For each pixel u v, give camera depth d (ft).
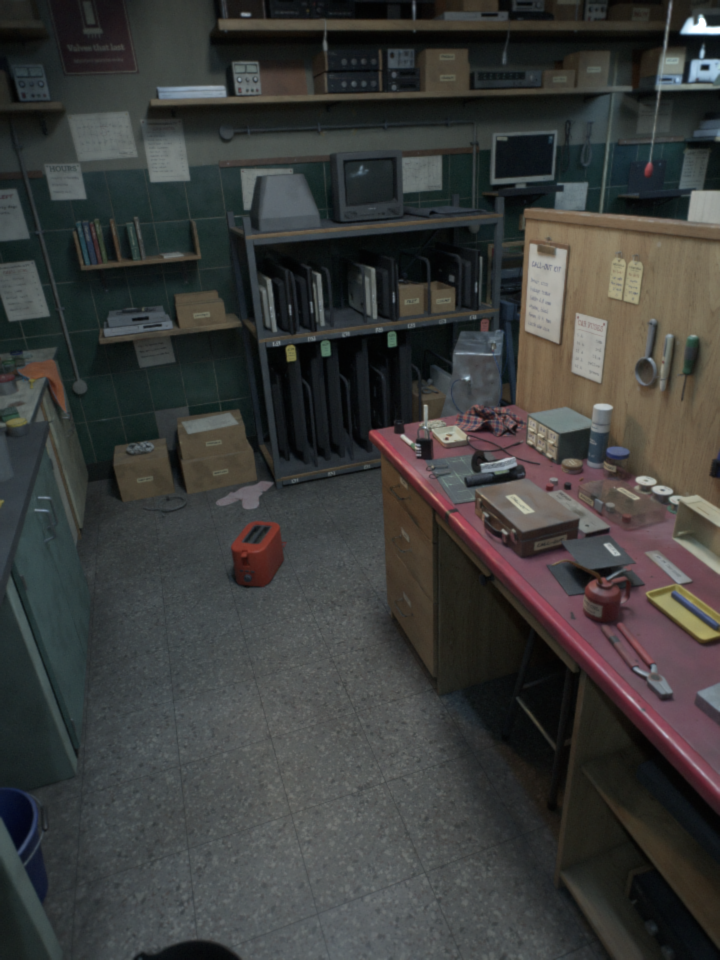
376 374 13.344
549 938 5.156
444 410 11.052
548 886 5.519
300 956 5.130
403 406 13.143
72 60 10.338
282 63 11.293
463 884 5.570
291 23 10.085
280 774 6.667
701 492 5.479
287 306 11.179
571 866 5.400
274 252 12.568
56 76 10.363
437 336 14.450
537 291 7.171
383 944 5.178
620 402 6.241
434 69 11.360
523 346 7.696
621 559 4.619
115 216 11.435
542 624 4.504
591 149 13.834
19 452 7.467
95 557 10.620
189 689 7.821
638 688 3.800
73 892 5.680
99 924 5.427
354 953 5.130
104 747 7.097
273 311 11.413
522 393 7.919
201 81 11.031
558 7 11.648
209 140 11.430
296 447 12.774
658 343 5.624
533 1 11.313
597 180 14.173
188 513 11.811
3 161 10.589
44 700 6.272
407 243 13.358
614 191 14.417
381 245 13.198
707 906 3.890
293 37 11.143
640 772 4.632
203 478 12.486
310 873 5.724
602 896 5.172
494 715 7.221
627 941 4.871
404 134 12.462
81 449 12.783
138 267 11.891
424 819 6.134
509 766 6.613
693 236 5.036
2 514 6.109
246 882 5.682
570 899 5.415
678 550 5.058
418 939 5.198
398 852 5.856
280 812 6.277
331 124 11.969
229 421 12.604
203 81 11.041
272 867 5.791
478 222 11.623
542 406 7.552
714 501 5.363
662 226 5.310
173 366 12.828
